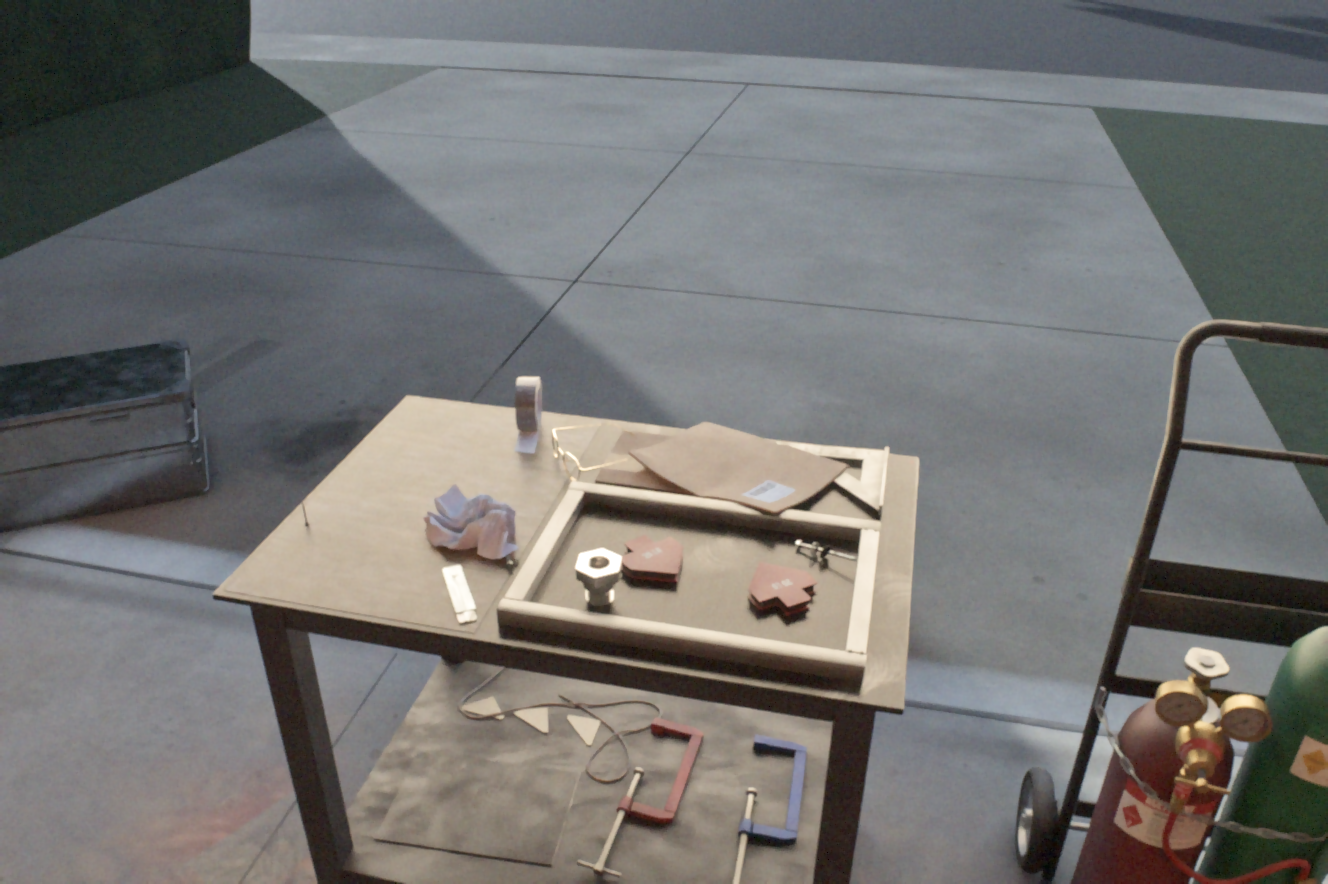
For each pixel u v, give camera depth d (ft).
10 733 7.570
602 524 5.064
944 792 7.273
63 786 7.154
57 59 24.554
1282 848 5.258
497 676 6.803
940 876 6.664
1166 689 4.839
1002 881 6.631
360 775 7.324
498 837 5.675
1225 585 5.784
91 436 9.747
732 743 6.324
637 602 4.546
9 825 6.844
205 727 7.686
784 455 5.589
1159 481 5.139
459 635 4.336
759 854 5.618
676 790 5.946
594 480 5.412
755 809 5.886
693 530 5.031
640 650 4.275
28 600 8.927
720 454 5.592
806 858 5.599
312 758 5.074
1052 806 6.393
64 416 9.533
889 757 7.555
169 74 28.145
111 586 9.126
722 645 4.188
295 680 4.829
